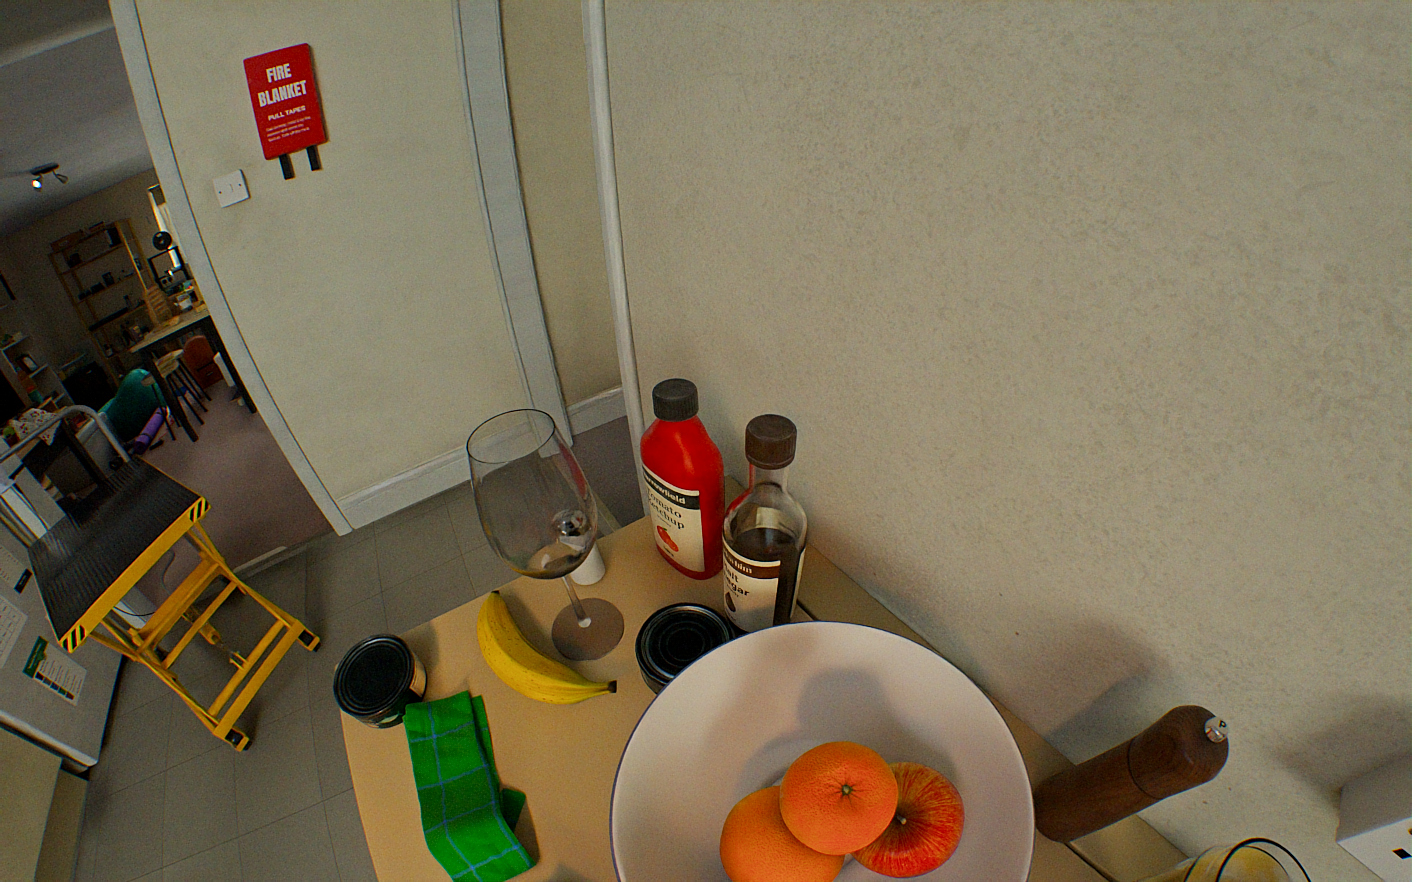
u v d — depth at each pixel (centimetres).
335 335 114.6
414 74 90.6
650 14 33.9
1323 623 12.0
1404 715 7.9
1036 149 17.7
